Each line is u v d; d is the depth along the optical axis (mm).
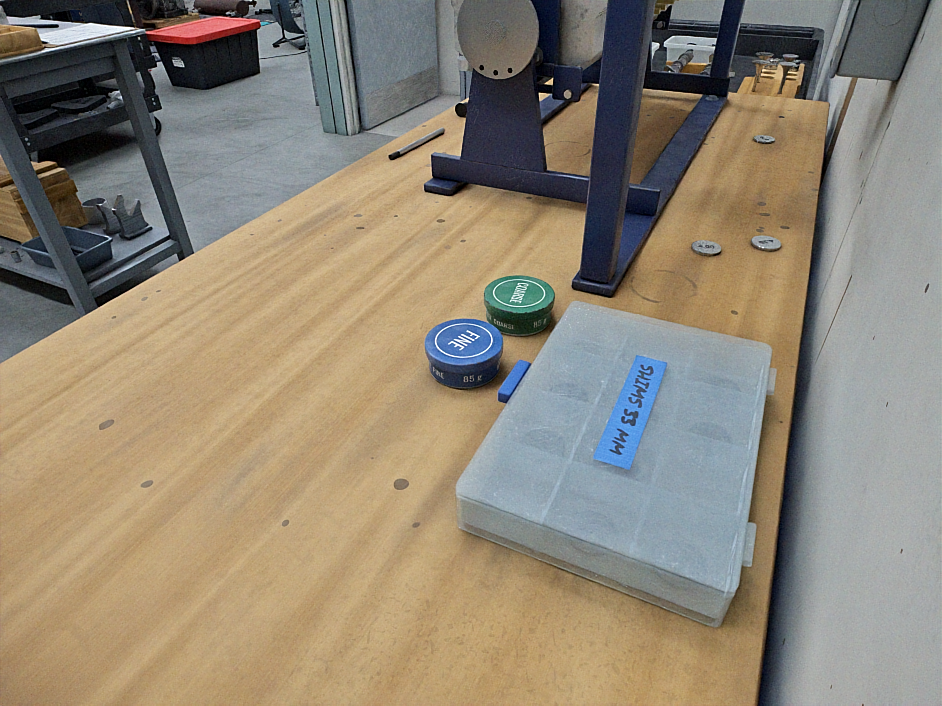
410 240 734
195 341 577
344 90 3685
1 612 362
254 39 5057
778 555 448
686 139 966
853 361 386
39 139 3250
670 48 1916
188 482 439
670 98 1193
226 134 3917
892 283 345
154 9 6617
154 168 2239
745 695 318
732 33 1081
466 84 2826
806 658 301
